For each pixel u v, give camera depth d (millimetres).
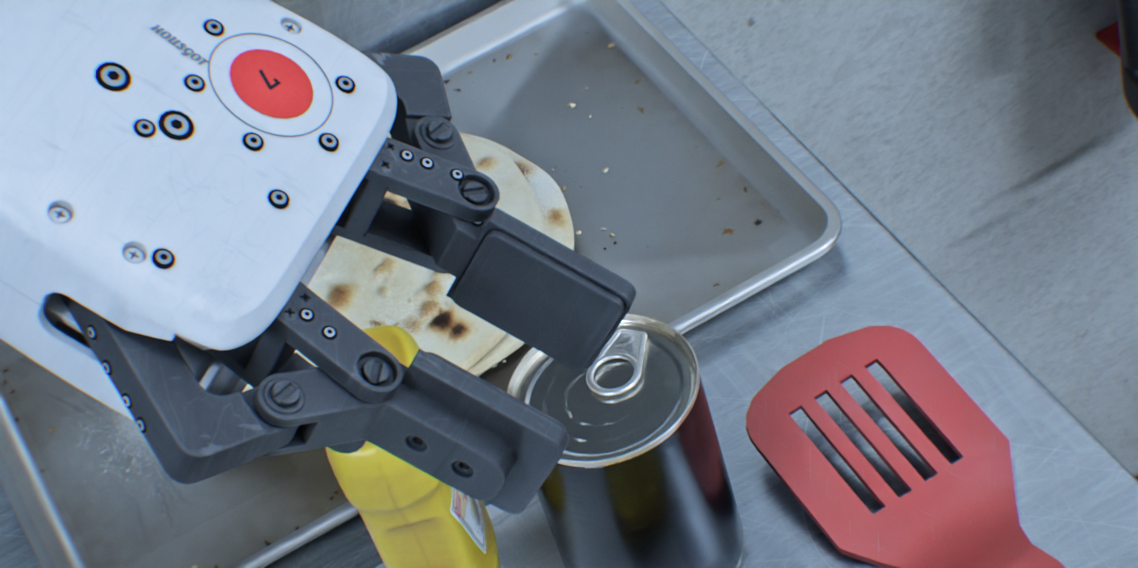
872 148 1505
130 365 501
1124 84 1478
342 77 550
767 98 1436
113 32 527
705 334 1046
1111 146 1616
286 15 556
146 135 514
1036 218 1624
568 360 571
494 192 559
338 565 1000
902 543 934
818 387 980
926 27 1464
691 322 1029
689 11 1365
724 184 1109
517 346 1047
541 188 1110
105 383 519
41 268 501
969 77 1509
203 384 531
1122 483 937
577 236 1107
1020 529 912
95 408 1099
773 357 1027
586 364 570
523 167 1120
